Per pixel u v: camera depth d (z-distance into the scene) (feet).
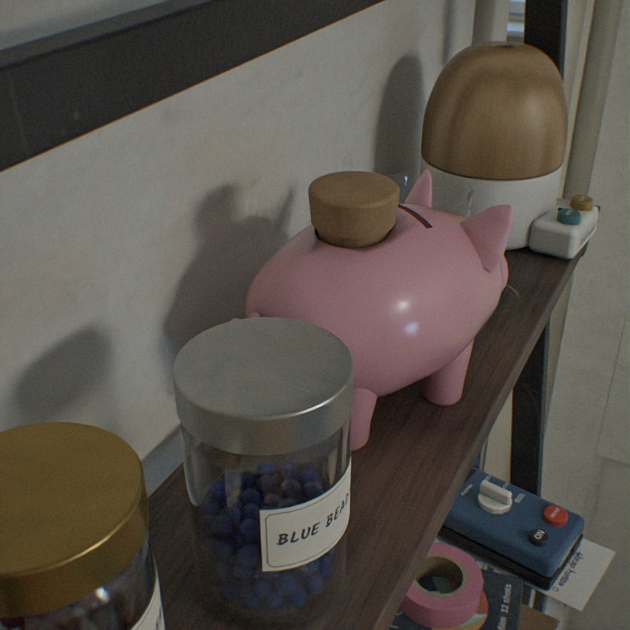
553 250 1.681
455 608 1.890
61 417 1.033
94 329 1.050
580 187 4.992
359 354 1.082
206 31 0.706
